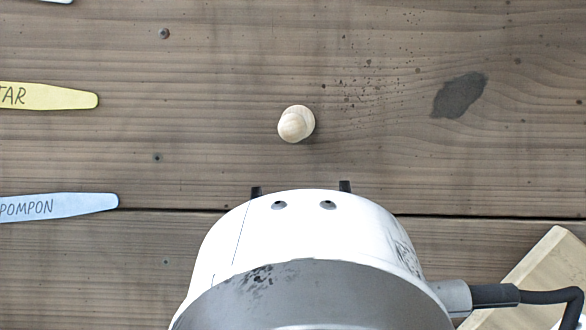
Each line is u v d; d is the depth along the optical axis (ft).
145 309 1.038
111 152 1.001
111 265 1.030
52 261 1.035
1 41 0.985
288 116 0.623
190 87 0.978
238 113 0.980
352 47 0.954
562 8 0.927
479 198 0.978
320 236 0.428
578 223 0.975
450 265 0.996
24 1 0.973
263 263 0.343
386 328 0.290
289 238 0.428
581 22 0.929
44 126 1.001
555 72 0.942
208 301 0.336
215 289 0.343
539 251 0.951
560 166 0.963
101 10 0.968
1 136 1.008
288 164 0.987
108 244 1.025
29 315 1.052
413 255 0.465
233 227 0.476
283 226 0.446
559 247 0.930
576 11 0.927
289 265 0.333
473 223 0.984
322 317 0.289
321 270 0.327
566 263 0.933
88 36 0.975
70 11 0.971
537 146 0.960
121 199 1.012
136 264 1.027
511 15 0.933
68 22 0.974
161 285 1.030
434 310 0.342
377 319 0.295
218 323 0.309
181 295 1.031
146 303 1.037
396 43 0.949
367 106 0.966
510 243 0.985
